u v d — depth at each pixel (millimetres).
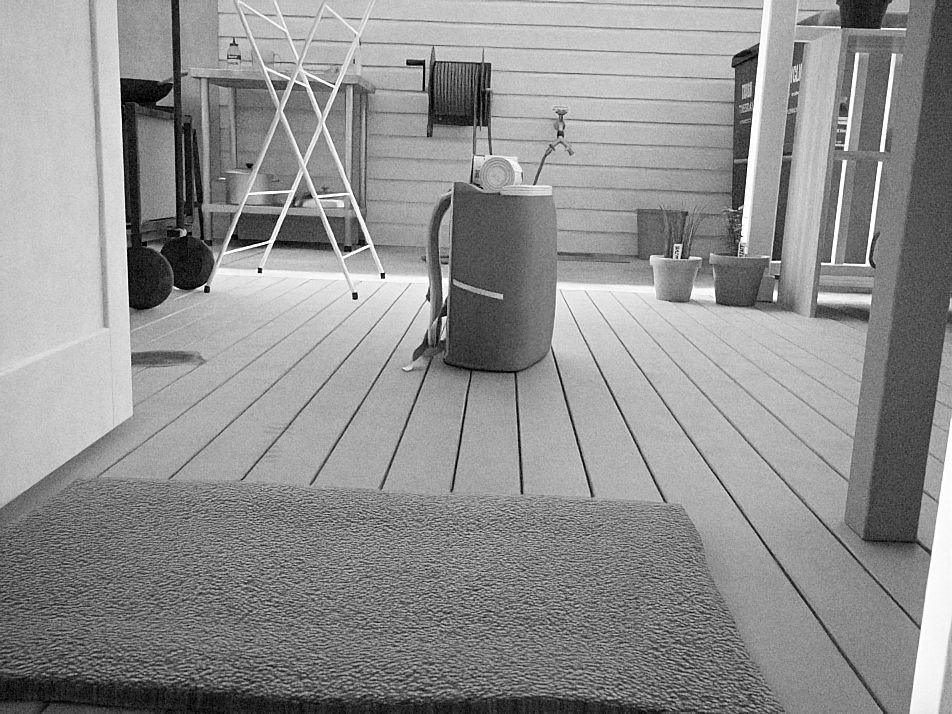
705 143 4756
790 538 1026
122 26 4719
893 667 758
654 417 1529
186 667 685
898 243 969
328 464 1218
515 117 4762
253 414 1449
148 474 1152
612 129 4758
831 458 1337
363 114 4685
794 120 3581
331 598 818
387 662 703
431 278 1879
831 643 793
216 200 4888
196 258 2813
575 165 4800
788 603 866
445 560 908
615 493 1149
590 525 1004
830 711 691
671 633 766
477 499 1062
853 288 2765
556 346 2139
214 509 1010
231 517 994
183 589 825
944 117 936
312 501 1036
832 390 1796
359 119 4706
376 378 1752
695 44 4663
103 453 1228
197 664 690
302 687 664
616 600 830
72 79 1139
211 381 1659
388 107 4765
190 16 4699
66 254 1138
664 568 893
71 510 982
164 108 4312
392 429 1395
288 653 713
